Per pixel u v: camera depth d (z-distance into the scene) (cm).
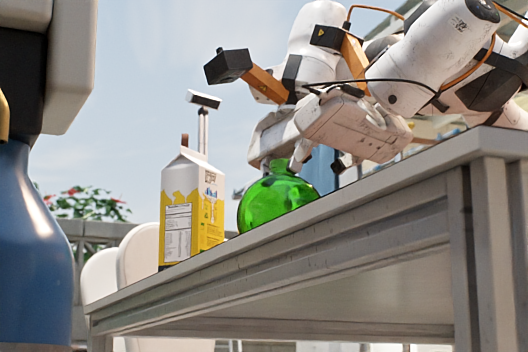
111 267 301.3
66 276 84.2
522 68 117.7
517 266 61.2
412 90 112.7
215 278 114.5
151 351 249.5
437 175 66.3
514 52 118.9
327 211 81.4
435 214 66.3
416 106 114.9
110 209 604.1
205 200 158.7
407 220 71.9
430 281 132.5
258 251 99.8
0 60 85.2
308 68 131.5
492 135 60.4
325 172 412.8
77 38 86.1
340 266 81.4
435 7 110.7
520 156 61.5
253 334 200.9
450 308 176.4
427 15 111.2
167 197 160.4
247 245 100.5
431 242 68.1
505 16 432.5
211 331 197.3
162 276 133.9
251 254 101.8
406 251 72.5
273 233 93.4
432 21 110.0
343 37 123.2
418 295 152.2
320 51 133.5
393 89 113.0
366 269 83.4
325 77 132.3
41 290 80.5
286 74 131.3
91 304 185.3
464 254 62.3
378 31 492.6
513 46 119.7
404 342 215.5
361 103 119.6
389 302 164.5
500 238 60.0
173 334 193.8
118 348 292.8
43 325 80.1
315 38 124.4
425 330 218.6
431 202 67.8
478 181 61.4
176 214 158.6
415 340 216.8
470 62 117.3
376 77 114.4
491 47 116.6
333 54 127.2
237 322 200.1
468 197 63.4
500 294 58.9
